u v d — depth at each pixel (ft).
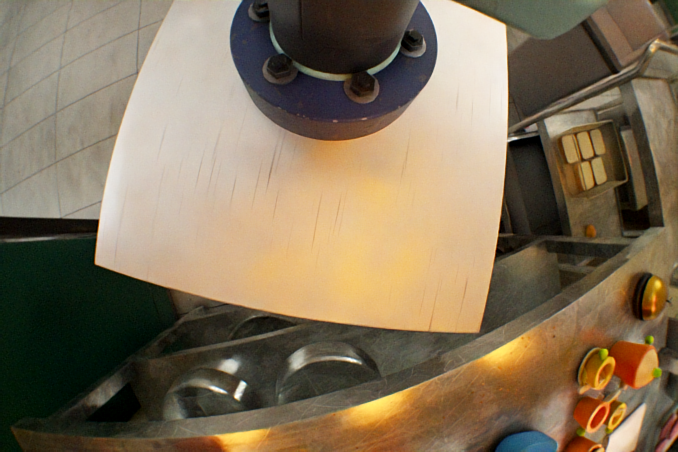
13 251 1.097
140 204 0.649
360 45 0.482
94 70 3.240
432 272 0.770
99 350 1.721
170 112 0.674
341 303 0.726
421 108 0.791
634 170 2.507
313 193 0.729
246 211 0.699
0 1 2.540
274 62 0.539
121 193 0.640
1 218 1.026
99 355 1.696
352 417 0.817
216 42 0.703
